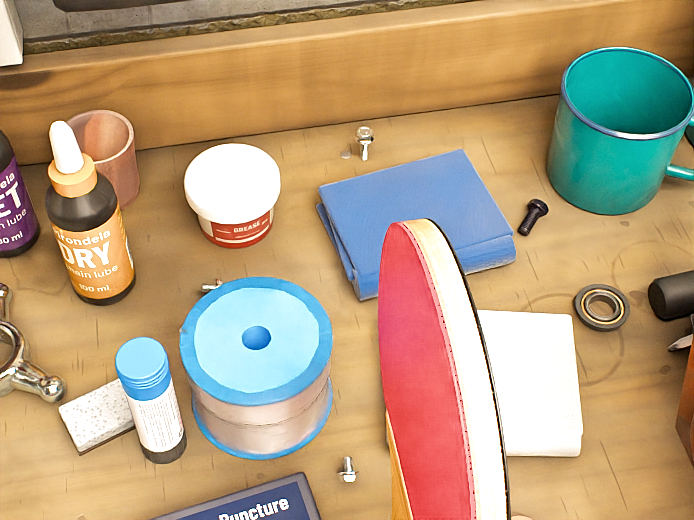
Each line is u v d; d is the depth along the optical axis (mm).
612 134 622
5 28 596
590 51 667
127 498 555
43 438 577
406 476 447
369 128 697
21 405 590
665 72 668
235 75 678
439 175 677
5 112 663
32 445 574
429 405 368
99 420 571
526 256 663
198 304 557
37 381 581
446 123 738
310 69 687
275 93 698
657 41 733
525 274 654
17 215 631
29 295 638
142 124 696
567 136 654
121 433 577
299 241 668
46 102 664
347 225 649
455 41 694
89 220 568
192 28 669
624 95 700
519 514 553
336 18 678
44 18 639
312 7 675
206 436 577
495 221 652
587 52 666
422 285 350
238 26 675
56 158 546
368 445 577
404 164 683
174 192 693
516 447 560
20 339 594
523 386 577
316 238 670
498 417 320
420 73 711
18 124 674
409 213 656
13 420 584
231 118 708
